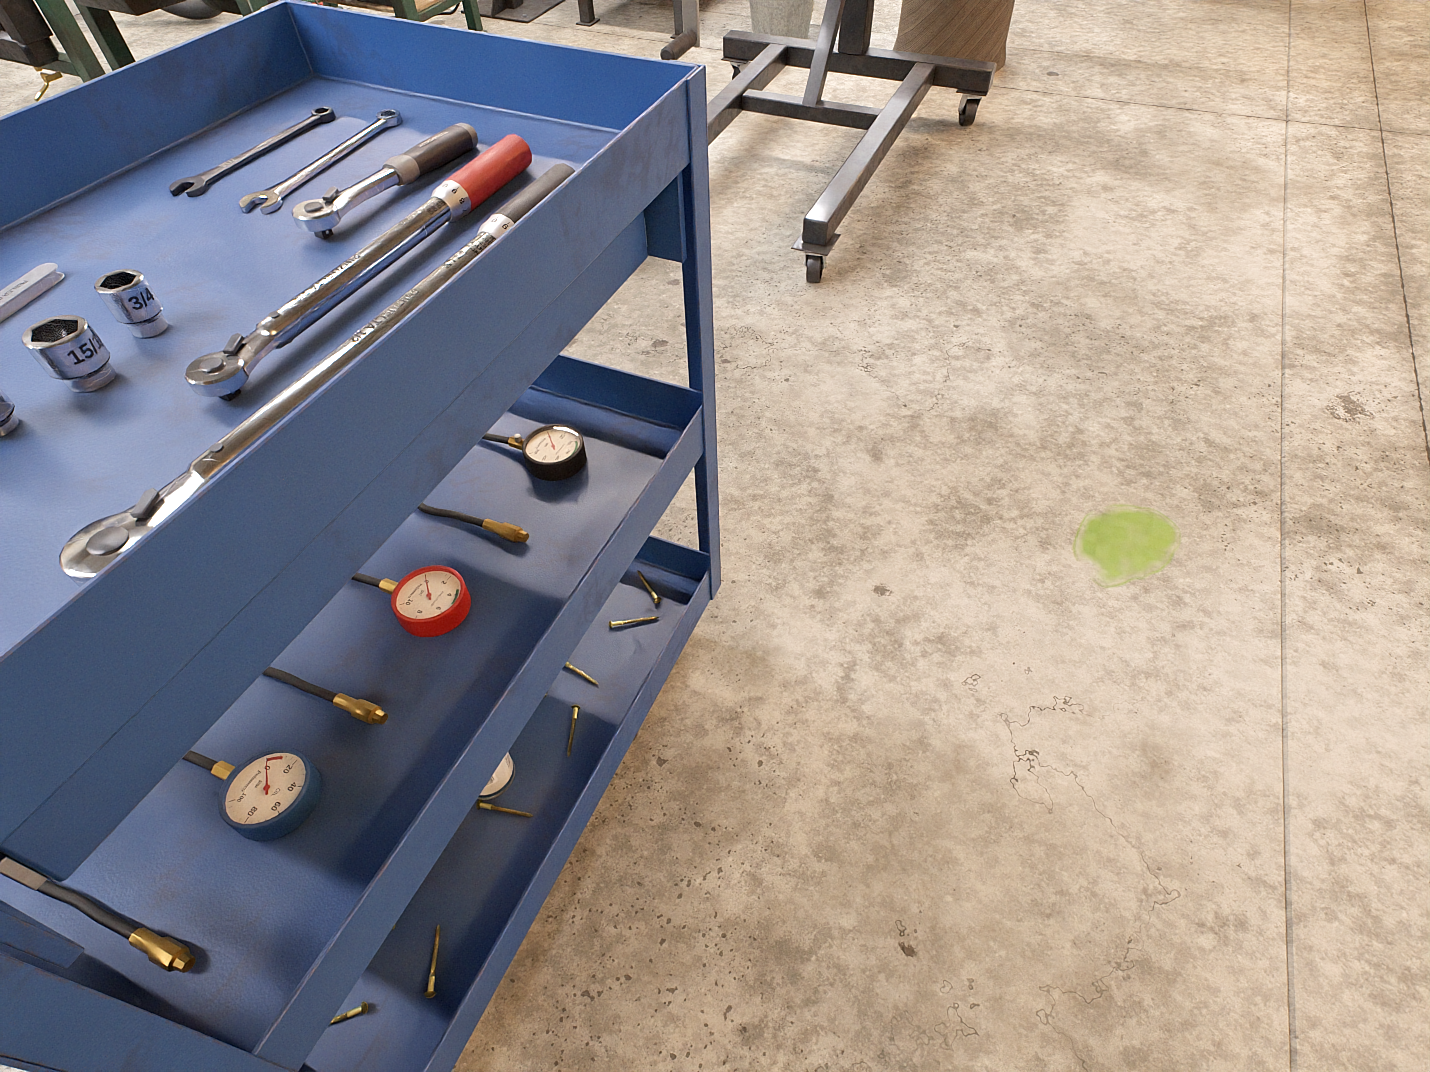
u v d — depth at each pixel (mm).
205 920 656
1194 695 1260
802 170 2428
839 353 1845
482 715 768
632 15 3329
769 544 1477
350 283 577
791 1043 971
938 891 1079
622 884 1093
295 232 662
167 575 373
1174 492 1539
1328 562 1423
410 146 761
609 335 1910
